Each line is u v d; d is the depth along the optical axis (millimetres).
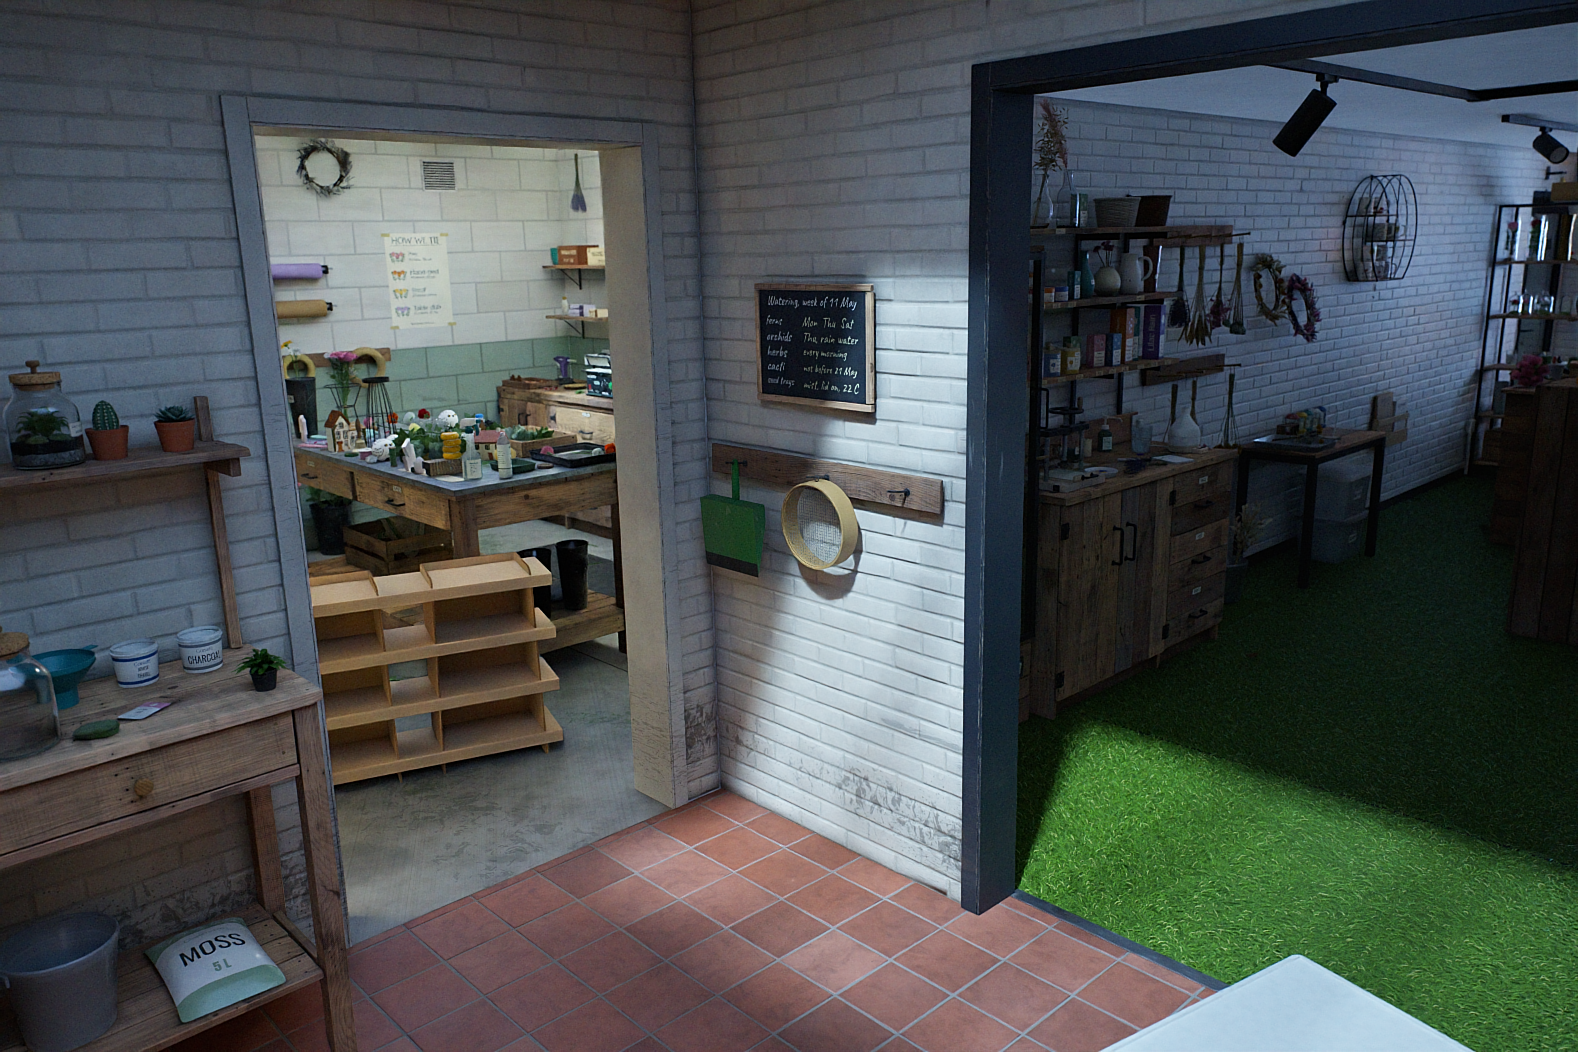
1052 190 4810
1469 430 8699
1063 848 3609
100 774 2273
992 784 3181
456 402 7926
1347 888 3343
